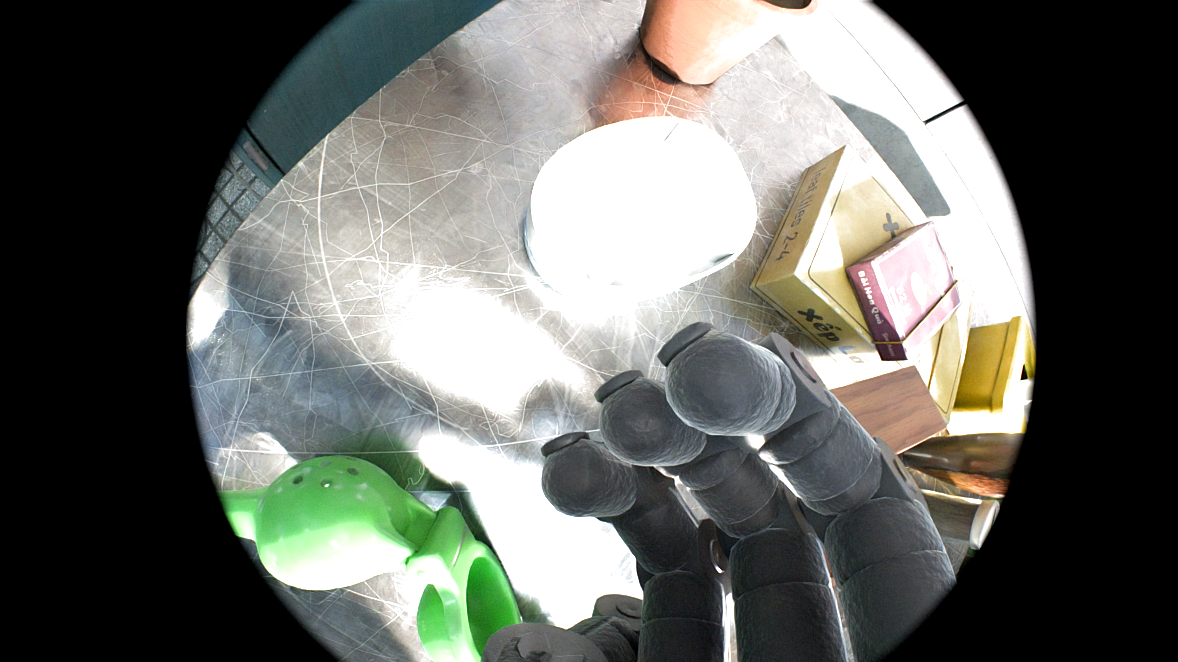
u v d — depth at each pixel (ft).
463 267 0.611
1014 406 0.793
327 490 0.381
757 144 0.850
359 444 0.535
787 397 0.169
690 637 0.207
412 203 0.593
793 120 0.903
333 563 0.349
